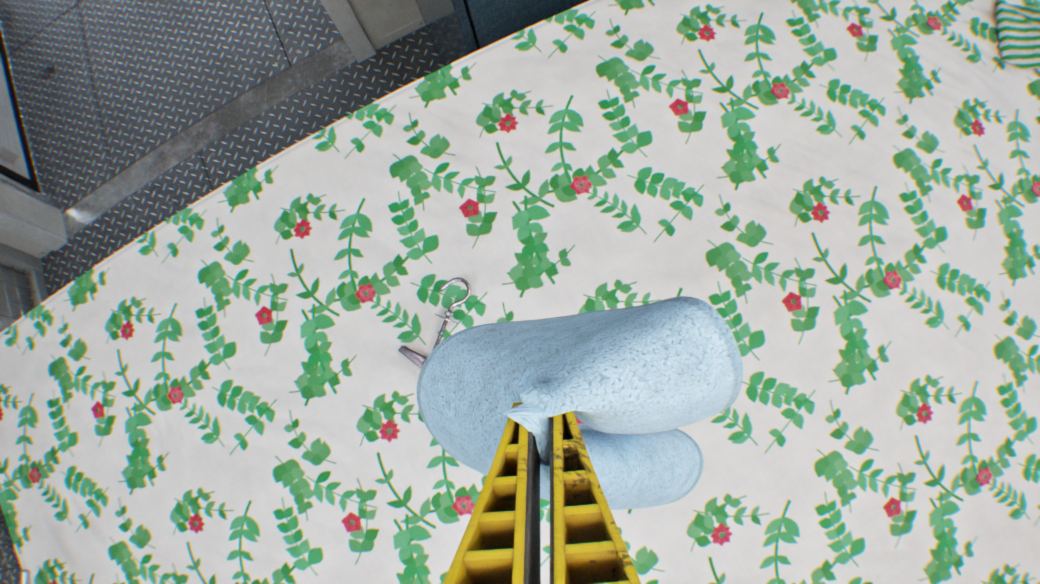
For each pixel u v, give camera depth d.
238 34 1.715
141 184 1.665
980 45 0.621
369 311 0.628
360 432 0.610
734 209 0.614
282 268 0.642
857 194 0.607
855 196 0.607
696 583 0.563
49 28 1.810
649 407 0.189
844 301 0.592
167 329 0.643
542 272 0.620
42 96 1.763
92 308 0.656
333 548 0.595
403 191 0.644
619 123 0.637
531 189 0.634
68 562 0.613
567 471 0.164
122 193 1.667
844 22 0.637
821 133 0.619
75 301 0.660
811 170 0.614
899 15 0.634
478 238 0.630
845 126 0.619
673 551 0.570
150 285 0.653
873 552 0.552
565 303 0.614
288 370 0.625
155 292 0.651
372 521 0.596
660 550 0.571
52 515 0.623
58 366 0.649
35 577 0.613
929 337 0.579
